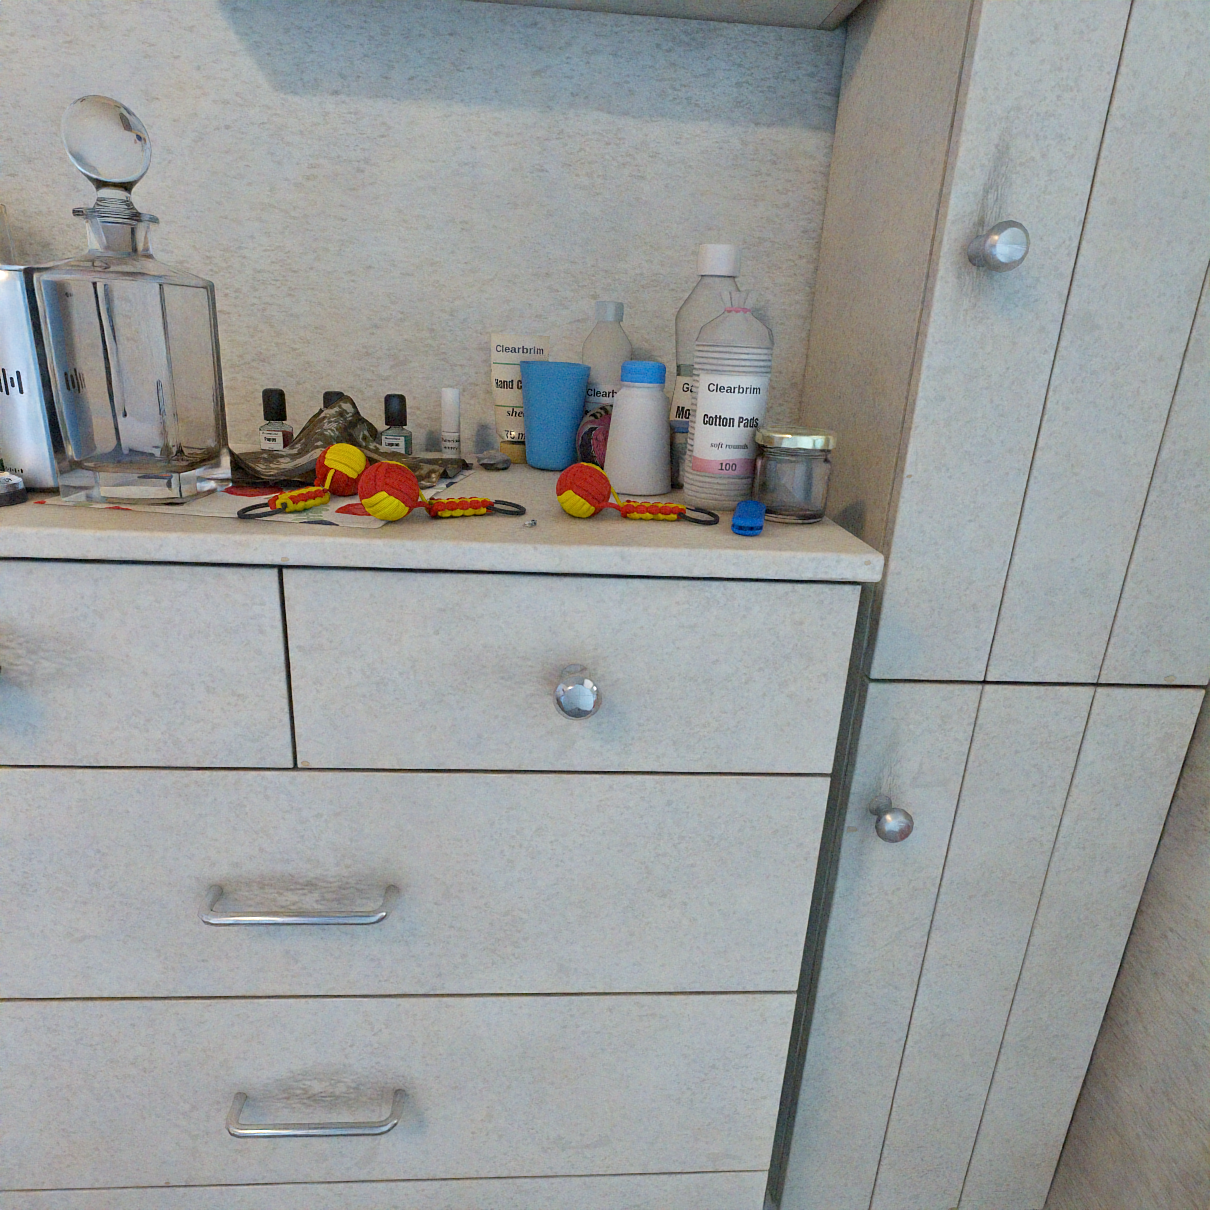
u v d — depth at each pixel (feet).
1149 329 1.996
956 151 1.852
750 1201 2.423
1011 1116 2.839
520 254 2.739
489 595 1.765
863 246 2.365
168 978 2.033
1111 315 1.979
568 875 2.010
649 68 2.588
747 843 2.014
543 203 2.694
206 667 1.777
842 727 2.429
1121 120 1.842
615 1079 2.234
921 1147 2.860
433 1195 2.332
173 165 2.591
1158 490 2.132
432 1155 2.282
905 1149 2.858
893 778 2.364
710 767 1.938
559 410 2.515
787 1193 2.892
